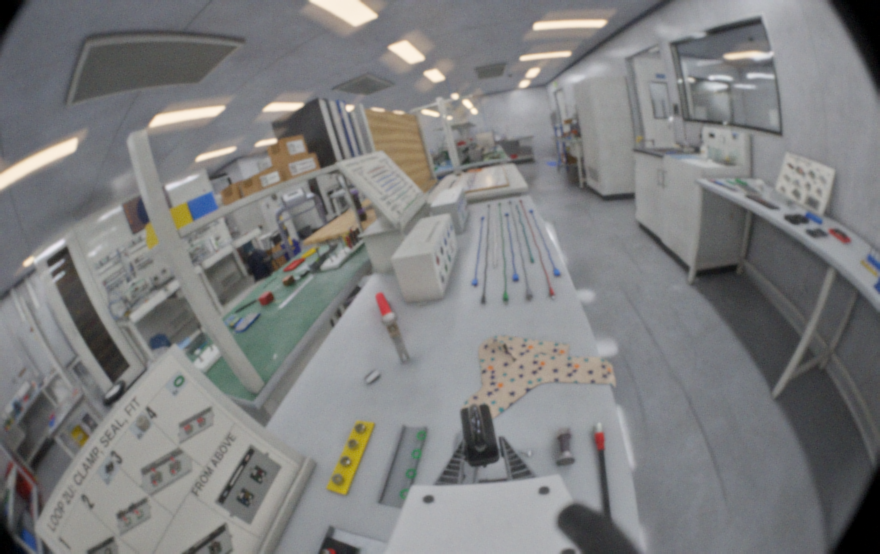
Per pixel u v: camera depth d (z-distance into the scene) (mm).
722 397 787
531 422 403
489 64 4020
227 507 262
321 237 1766
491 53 3346
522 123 7949
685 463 662
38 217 833
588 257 2321
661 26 1362
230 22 950
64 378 979
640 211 2392
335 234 1732
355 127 1278
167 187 2871
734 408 700
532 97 7438
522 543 73
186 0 543
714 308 1254
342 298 1056
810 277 571
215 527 226
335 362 673
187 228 477
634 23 1759
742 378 783
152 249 518
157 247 506
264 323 973
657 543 459
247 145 4595
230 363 573
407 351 586
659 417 908
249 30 1148
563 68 4737
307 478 385
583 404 397
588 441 336
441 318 733
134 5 318
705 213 1344
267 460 363
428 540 83
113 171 1691
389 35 2099
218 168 5272
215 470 287
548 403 424
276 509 316
